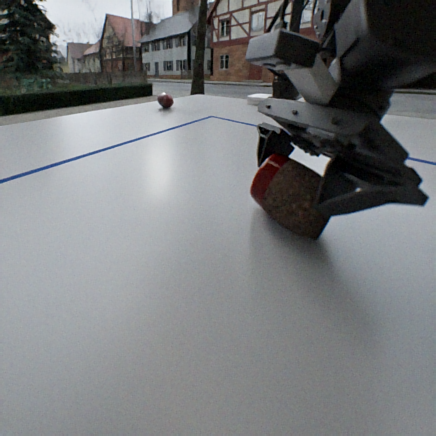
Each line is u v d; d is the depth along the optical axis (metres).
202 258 0.160
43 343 0.112
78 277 0.147
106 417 0.087
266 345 0.109
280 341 0.110
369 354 0.105
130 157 0.351
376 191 0.126
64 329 0.117
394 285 0.137
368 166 0.133
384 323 0.117
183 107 0.819
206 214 0.209
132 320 0.121
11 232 0.190
